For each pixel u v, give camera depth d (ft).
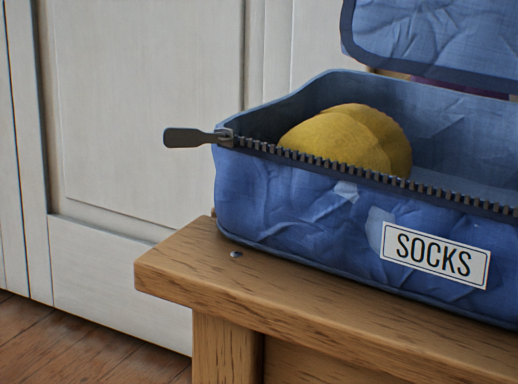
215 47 3.517
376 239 1.531
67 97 3.990
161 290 1.650
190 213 3.866
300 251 1.633
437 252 1.458
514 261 1.409
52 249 4.354
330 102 2.019
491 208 1.385
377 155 1.768
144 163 3.898
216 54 3.526
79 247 4.256
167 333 4.160
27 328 4.405
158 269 1.638
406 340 1.442
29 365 4.132
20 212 4.375
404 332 1.463
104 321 4.344
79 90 3.941
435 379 1.420
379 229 1.520
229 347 1.705
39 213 4.311
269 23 3.346
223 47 3.499
